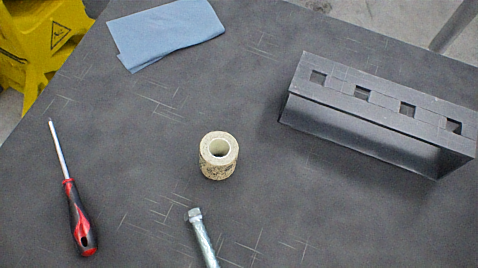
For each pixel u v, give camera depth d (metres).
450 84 0.646
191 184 0.527
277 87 0.612
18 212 0.491
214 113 0.580
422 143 0.585
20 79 1.418
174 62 0.615
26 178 0.511
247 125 0.576
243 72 0.619
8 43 1.196
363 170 0.561
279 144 0.567
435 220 0.537
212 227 0.504
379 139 0.582
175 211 0.509
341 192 0.542
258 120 0.582
